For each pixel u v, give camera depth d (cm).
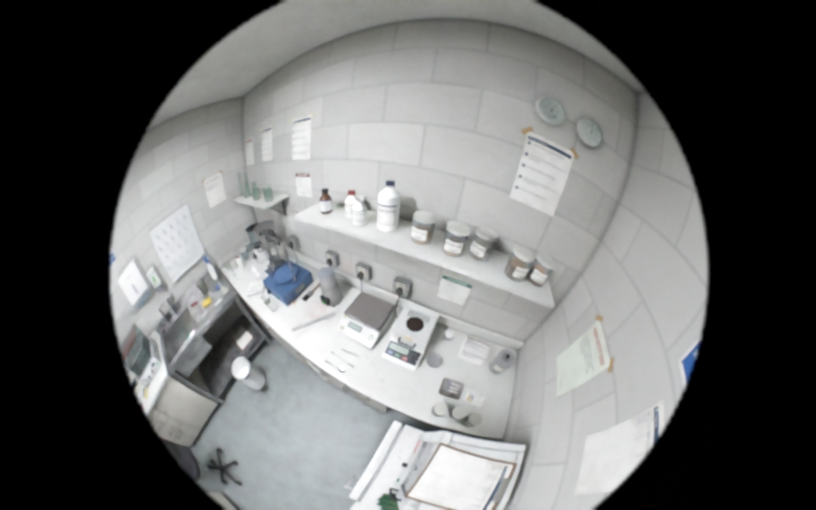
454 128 56.2
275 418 108.7
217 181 92.2
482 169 62.3
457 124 54.7
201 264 101.8
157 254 46.3
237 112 70.1
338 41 34.6
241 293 113.0
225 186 103.6
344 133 72.4
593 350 39.8
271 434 93.8
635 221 27.9
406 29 27.8
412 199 82.5
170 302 63.5
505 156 55.1
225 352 124.2
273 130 82.2
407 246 72.3
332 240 121.2
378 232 78.2
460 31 23.7
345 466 91.9
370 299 118.4
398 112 58.9
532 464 32.0
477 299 100.6
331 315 115.9
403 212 88.4
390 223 76.6
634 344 21.0
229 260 137.2
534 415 53.8
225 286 113.6
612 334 32.9
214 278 113.8
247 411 100.8
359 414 135.8
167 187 39.8
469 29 21.7
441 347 108.4
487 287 93.4
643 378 12.2
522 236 70.5
